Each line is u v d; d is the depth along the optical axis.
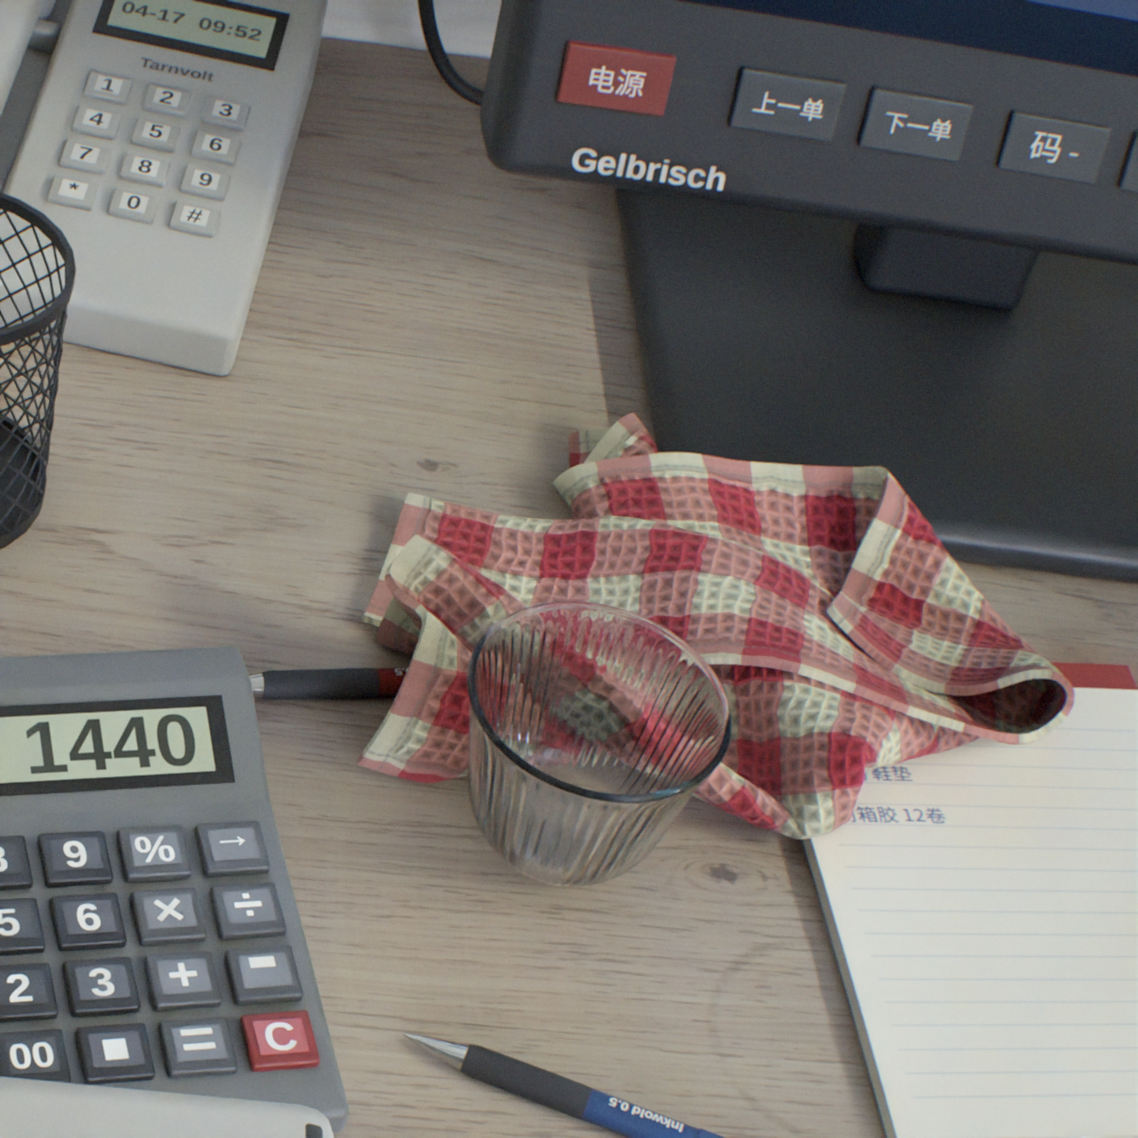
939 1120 0.885
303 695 0.980
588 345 1.135
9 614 0.998
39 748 0.922
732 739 0.978
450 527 1.039
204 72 1.159
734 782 0.949
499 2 1.247
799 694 0.959
